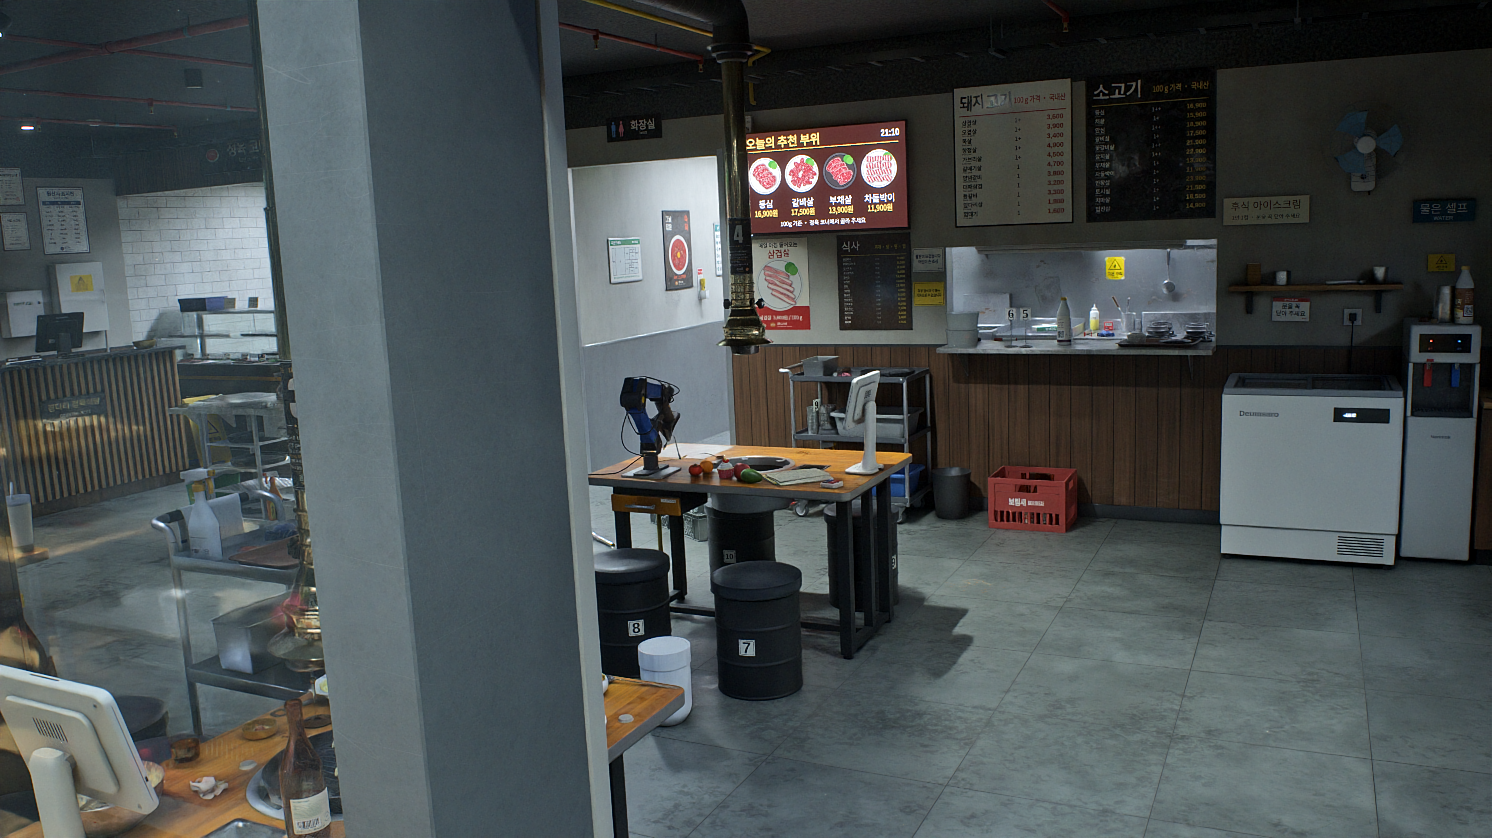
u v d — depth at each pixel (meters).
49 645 5.152
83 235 9.610
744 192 4.721
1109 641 4.660
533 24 0.887
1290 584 5.254
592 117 7.655
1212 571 5.509
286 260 0.783
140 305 10.128
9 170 9.013
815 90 6.948
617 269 8.489
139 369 8.513
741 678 4.236
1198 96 6.022
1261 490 5.556
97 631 5.329
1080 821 3.263
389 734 0.813
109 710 1.555
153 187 9.645
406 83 0.765
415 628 0.789
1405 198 5.679
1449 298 5.347
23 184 9.125
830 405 7.109
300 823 1.865
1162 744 3.717
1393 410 5.245
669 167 9.139
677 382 9.358
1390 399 5.244
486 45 0.838
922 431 6.780
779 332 7.312
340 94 0.738
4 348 9.035
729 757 3.782
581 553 0.967
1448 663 4.236
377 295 0.751
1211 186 6.067
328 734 2.289
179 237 10.465
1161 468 6.419
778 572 4.291
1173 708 3.988
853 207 6.900
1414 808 3.216
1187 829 3.185
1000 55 6.227
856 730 3.944
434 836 0.812
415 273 0.779
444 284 0.806
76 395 8.065
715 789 3.564
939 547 6.157
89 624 5.438
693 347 9.581
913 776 3.589
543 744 0.927
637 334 8.784
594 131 7.666
